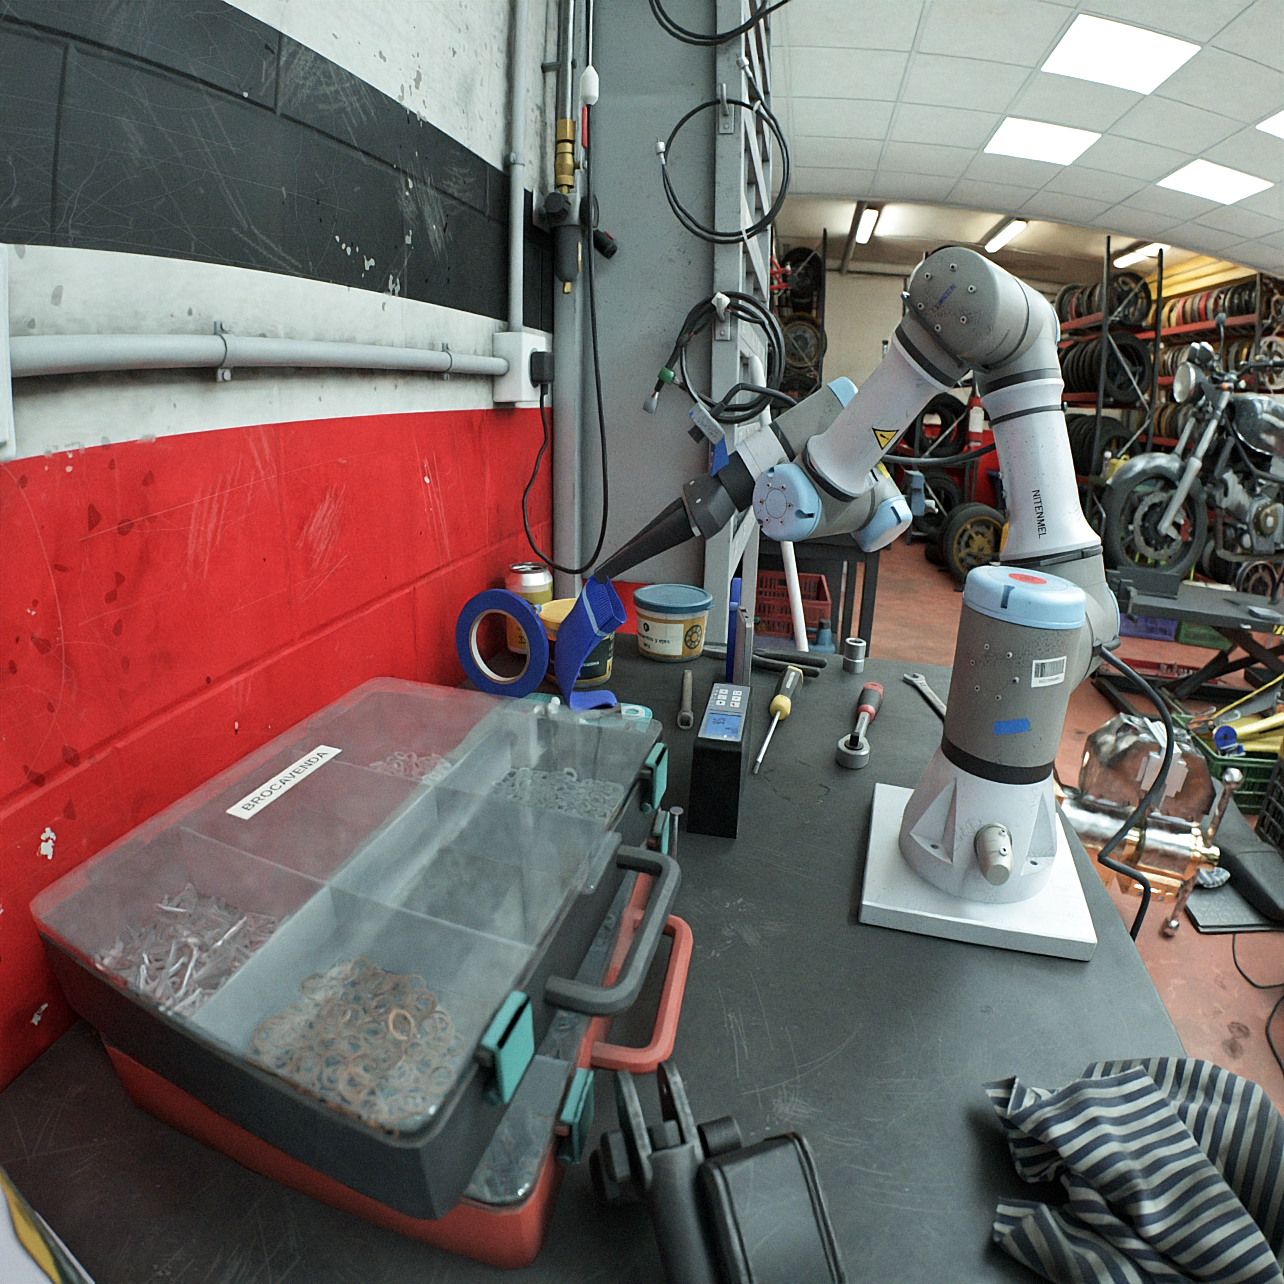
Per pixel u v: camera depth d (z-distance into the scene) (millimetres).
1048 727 432
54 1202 224
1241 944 1478
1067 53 2121
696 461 1109
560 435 1114
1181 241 4040
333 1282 230
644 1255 257
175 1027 231
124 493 369
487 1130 247
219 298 421
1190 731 2263
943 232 7049
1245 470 2623
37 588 314
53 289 291
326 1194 260
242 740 500
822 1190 228
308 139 471
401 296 649
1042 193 3923
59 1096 281
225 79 371
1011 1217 254
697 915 482
